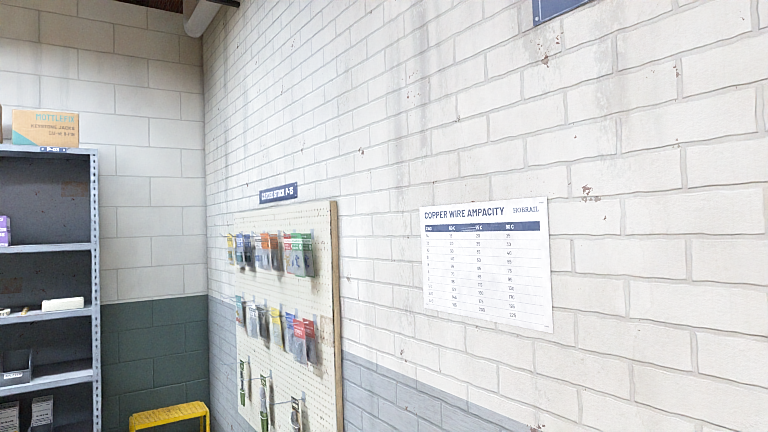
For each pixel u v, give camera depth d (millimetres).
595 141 912
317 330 1866
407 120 1415
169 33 3418
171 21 3429
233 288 2926
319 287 1848
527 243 1046
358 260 1662
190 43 3492
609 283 891
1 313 2504
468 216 1199
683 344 784
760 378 697
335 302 1767
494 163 1128
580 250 941
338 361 1762
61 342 2980
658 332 818
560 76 975
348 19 1706
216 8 2859
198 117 3497
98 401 2684
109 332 3134
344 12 1730
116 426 3131
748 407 710
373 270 1580
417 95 1374
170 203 3369
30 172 2937
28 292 2904
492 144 1133
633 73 850
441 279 1288
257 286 2455
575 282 951
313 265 1842
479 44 1166
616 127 877
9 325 2848
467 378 1211
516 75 1071
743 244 714
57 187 3007
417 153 1376
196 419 3394
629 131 857
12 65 2926
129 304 3204
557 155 983
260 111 2490
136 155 3268
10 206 2877
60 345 2977
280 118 2258
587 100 925
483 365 1164
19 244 2891
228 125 2987
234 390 2927
